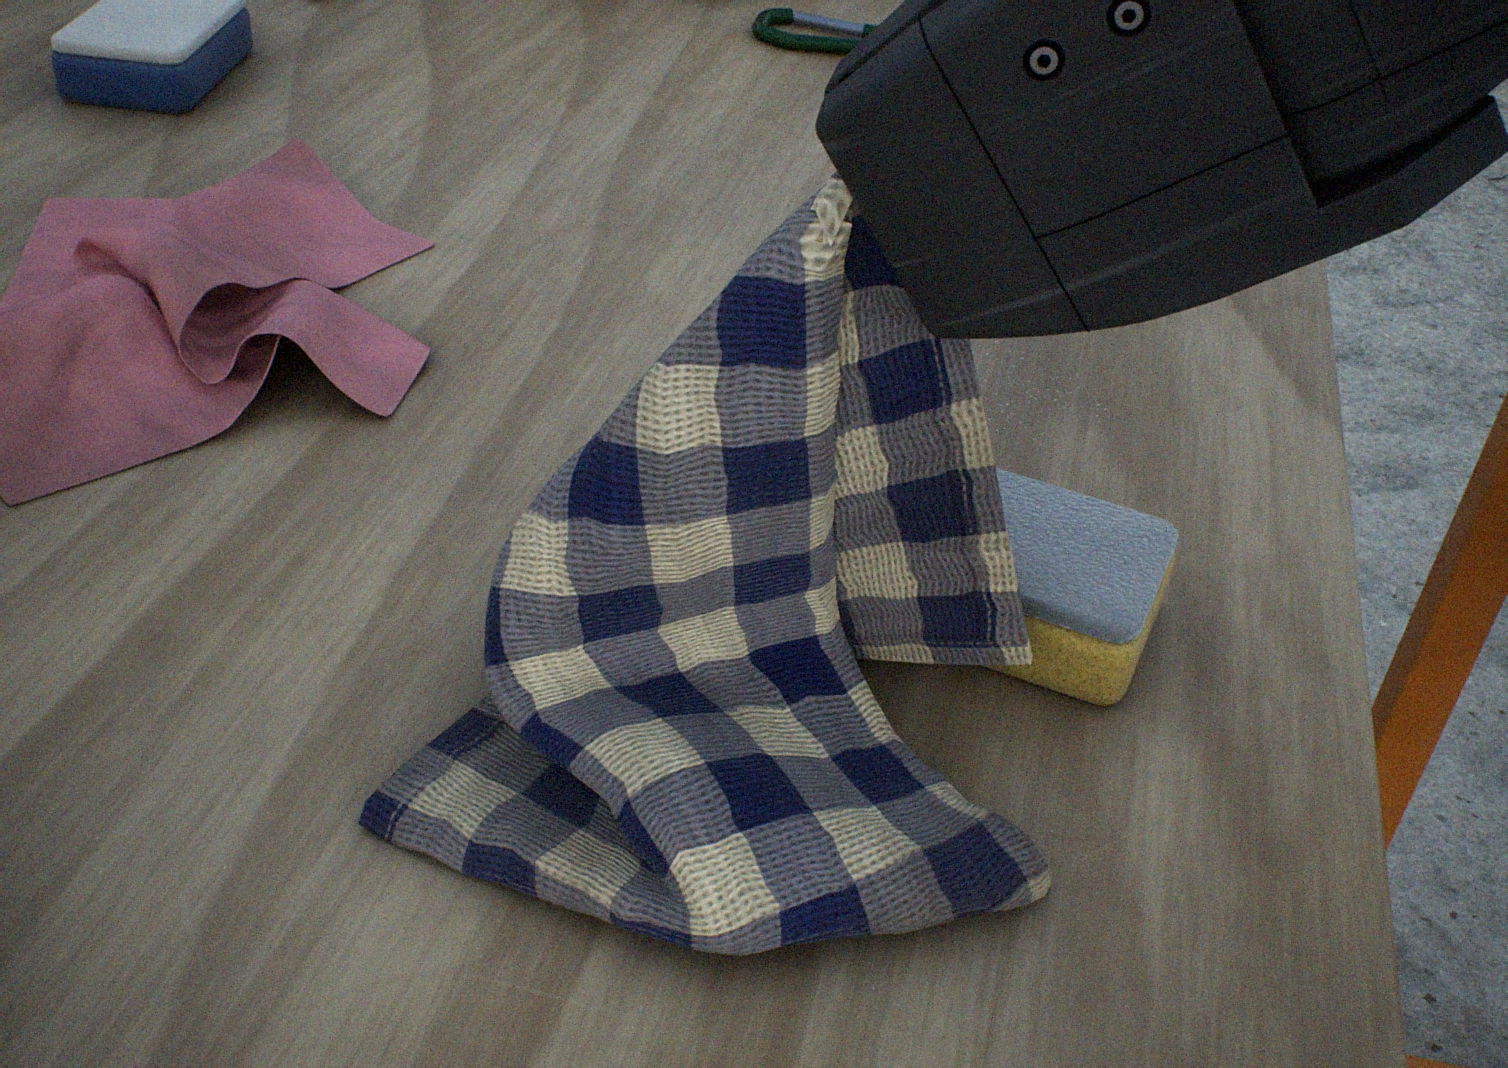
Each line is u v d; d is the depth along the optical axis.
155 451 0.547
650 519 0.403
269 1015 0.368
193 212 0.639
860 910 0.389
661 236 0.724
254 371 0.590
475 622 0.490
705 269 0.701
